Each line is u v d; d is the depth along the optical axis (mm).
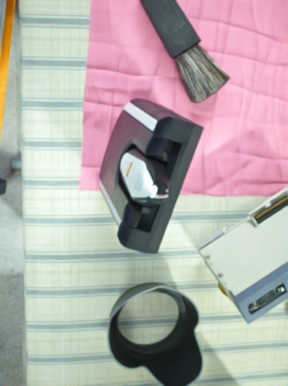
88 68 455
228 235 486
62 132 465
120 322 512
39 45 448
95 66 456
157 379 491
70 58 452
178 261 508
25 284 496
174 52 451
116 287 504
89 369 517
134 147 402
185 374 489
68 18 445
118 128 448
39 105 458
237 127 488
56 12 443
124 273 502
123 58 458
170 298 515
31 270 490
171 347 512
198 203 499
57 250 487
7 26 1075
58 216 480
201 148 487
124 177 388
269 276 449
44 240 484
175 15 446
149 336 520
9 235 1378
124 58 459
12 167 1316
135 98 465
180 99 474
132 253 499
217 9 462
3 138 1323
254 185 503
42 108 459
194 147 359
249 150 494
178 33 448
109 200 419
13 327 1433
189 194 494
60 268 491
